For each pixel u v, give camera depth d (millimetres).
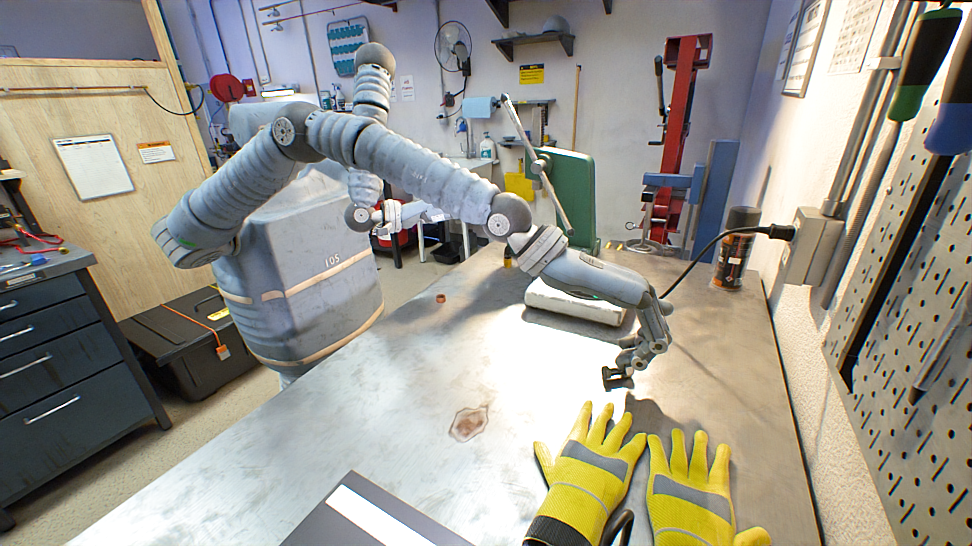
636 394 616
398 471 508
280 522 451
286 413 613
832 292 402
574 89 2689
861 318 321
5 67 1500
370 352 753
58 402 1367
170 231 796
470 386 652
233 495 486
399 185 624
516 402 613
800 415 559
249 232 935
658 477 459
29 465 1325
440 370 694
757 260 1095
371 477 502
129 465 1562
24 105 1563
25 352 1271
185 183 2133
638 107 2531
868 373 365
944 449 252
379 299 1346
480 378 669
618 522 229
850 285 440
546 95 2804
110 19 4598
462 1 2840
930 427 269
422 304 919
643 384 636
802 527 418
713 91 2291
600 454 501
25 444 1308
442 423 580
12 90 1527
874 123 505
